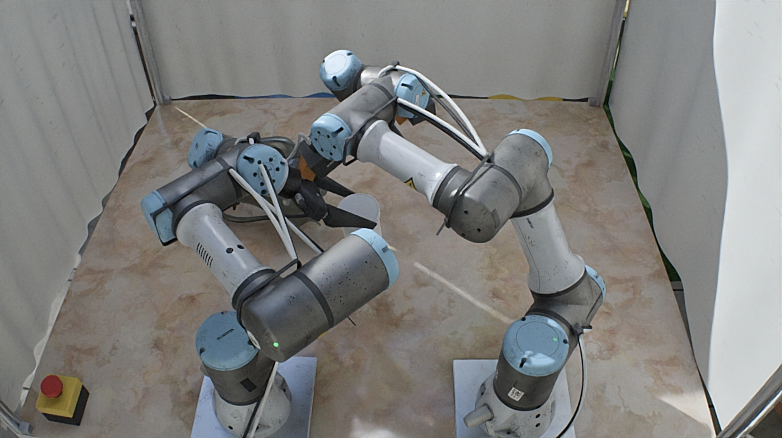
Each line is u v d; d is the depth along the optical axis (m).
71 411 0.874
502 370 0.810
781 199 0.747
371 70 0.871
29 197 0.991
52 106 1.057
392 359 1.011
